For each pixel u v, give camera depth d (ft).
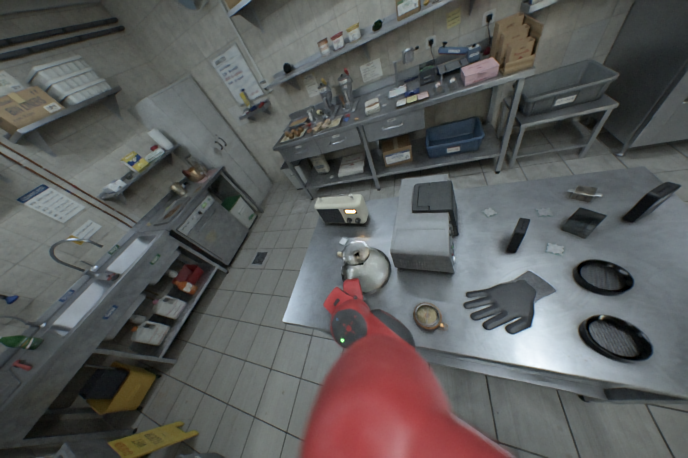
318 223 3.810
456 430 0.331
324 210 3.309
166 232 6.547
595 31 5.129
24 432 4.126
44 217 5.693
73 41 6.293
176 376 6.325
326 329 2.489
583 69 5.340
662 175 4.716
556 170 5.807
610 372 1.486
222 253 8.298
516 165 6.435
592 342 1.562
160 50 7.768
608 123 5.442
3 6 5.242
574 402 3.208
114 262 6.484
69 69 5.677
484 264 2.268
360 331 1.184
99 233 6.626
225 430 4.850
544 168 5.992
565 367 1.581
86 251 6.353
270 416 4.677
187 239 7.193
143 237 7.012
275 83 6.986
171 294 8.045
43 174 5.721
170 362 6.508
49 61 5.929
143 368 6.827
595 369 1.520
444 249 2.059
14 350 5.140
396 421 0.330
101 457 2.891
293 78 7.356
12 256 5.222
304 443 0.370
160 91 7.171
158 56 7.960
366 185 8.727
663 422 2.823
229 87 8.275
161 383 6.375
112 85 7.118
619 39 5.001
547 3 4.570
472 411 3.554
